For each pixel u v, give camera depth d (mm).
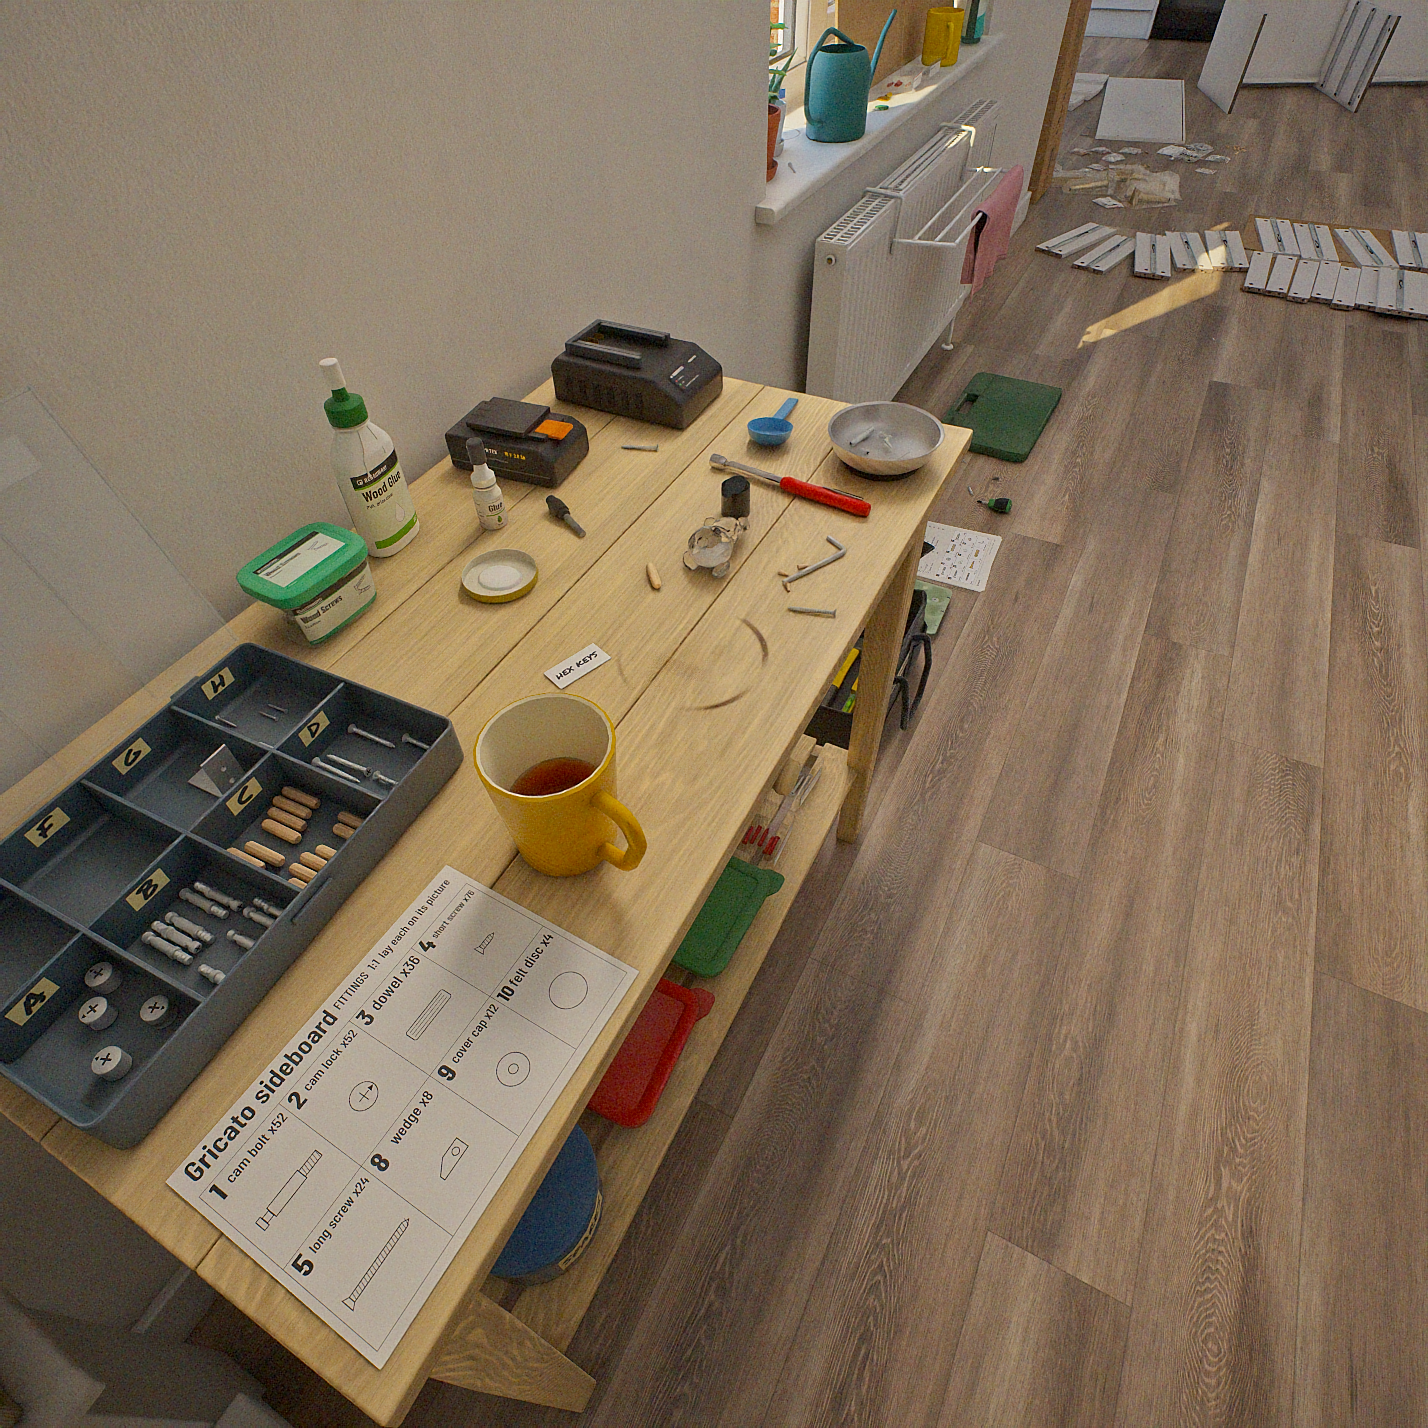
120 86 529
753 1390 930
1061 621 1752
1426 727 1526
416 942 501
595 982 480
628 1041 947
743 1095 1140
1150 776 1475
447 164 773
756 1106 1130
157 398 612
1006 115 2576
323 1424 924
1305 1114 1098
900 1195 1053
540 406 836
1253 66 4506
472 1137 427
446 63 736
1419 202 3304
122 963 494
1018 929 1289
